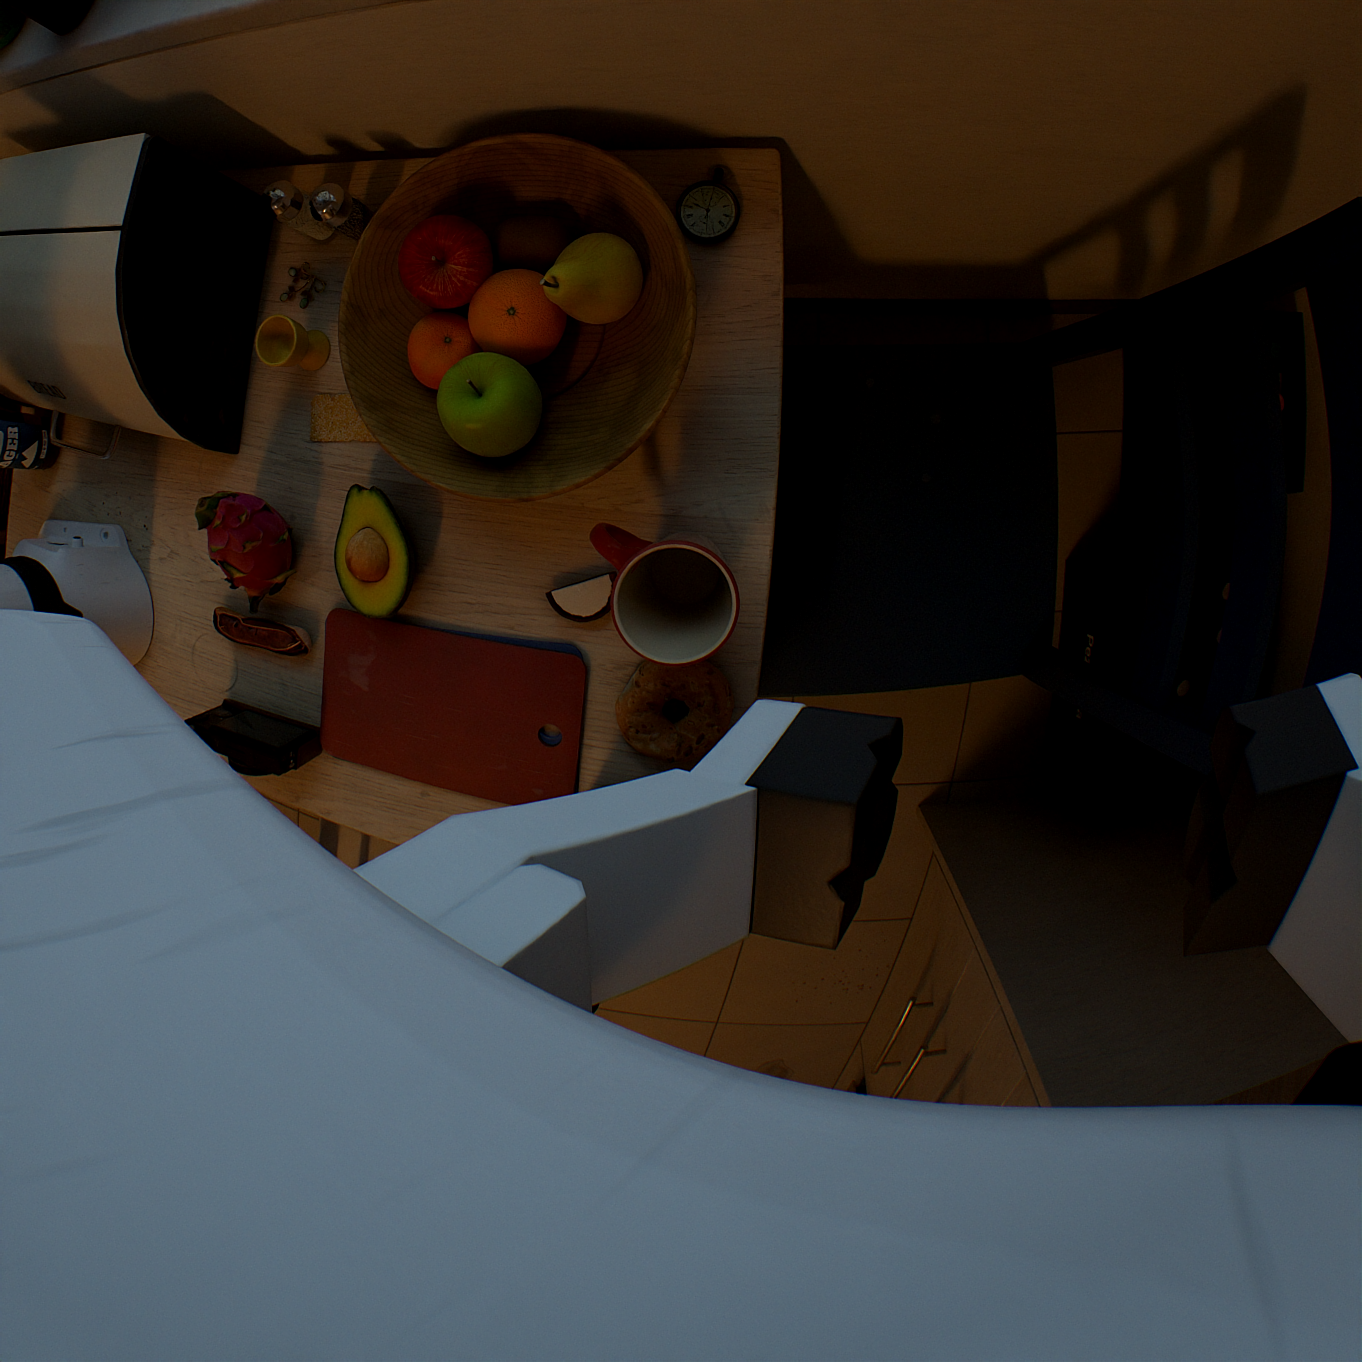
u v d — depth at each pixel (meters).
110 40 0.484
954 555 0.622
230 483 0.601
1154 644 0.356
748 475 0.470
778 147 0.573
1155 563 0.394
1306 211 0.466
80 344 0.514
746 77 0.468
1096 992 0.229
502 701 0.463
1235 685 0.239
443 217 0.509
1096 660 0.711
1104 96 0.395
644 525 0.483
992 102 0.440
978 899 0.519
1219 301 0.340
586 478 0.428
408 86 0.536
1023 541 0.598
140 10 0.479
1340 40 0.228
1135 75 0.360
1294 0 0.226
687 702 0.418
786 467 0.713
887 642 0.617
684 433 0.494
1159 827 0.491
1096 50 0.348
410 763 0.466
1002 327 1.052
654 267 0.492
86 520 0.646
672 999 0.810
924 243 0.775
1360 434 0.187
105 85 0.561
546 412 0.514
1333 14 0.213
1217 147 0.412
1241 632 0.257
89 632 0.057
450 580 0.513
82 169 0.530
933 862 0.679
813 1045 0.665
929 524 0.642
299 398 0.604
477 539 0.517
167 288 0.528
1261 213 0.505
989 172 0.555
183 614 0.576
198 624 0.568
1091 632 0.749
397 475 0.554
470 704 0.469
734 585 0.348
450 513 0.530
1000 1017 0.281
